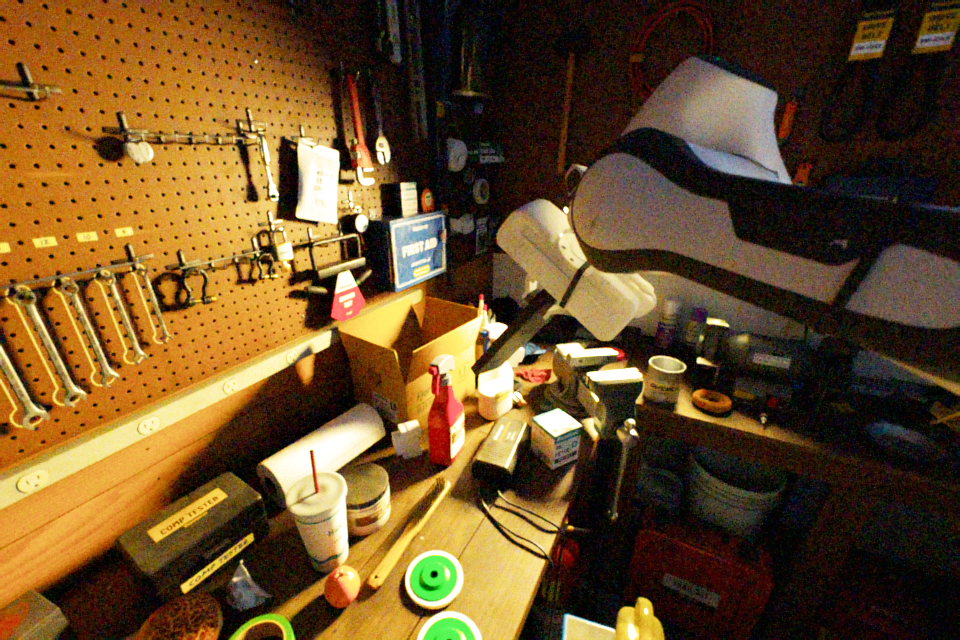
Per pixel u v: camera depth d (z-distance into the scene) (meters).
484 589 0.680
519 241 0.503
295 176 0.930
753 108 0.291
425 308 1.296
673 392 1.209
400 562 0.729
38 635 0.549
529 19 1.497
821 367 1.119
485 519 0.812
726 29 1.235
